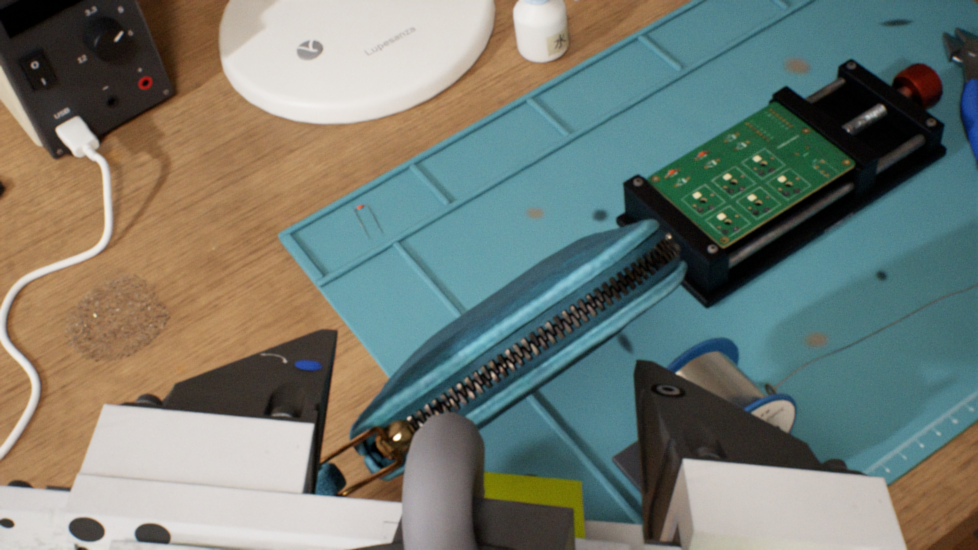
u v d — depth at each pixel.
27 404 0.663
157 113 0.788
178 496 0.248
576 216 0.691
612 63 0.761
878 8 0.762
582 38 0.783
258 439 0.264
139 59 0.758
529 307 0.320
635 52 0.765
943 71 0.724
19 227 0.742
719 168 0.658
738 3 0.780
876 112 0.686
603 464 0.596
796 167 0.652
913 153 0.679
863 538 0.260
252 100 0.775
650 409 0.312
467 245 0.688
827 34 0.754
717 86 0.739
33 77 0.718
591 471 0.592
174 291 0.698
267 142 0.761
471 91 0.766
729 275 0.644
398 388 0.325
